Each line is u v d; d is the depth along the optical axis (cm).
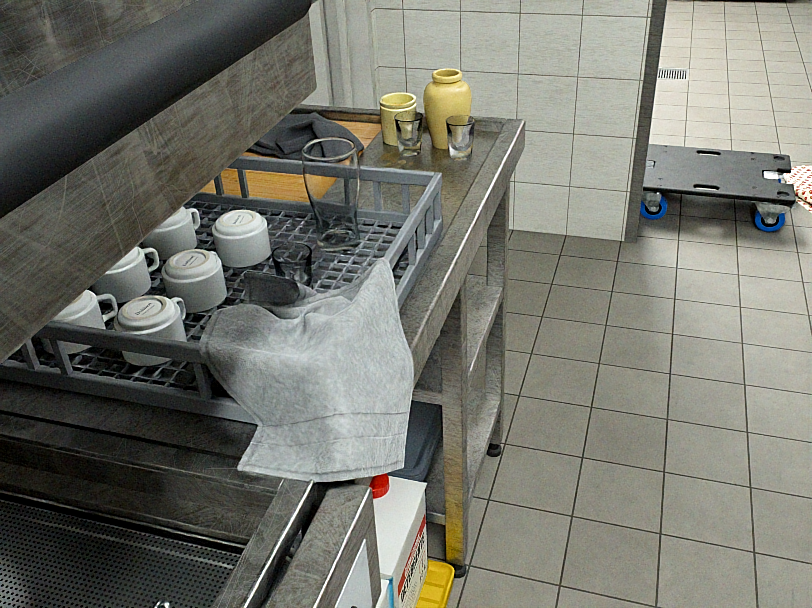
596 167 285.8
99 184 38.3
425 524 165.6
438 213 127.2
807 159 349.4
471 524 190.9
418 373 105.2
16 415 97.4
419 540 162.1
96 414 96.2
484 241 302.5
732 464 203.3
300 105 175.6
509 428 217.6
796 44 482.2
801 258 282.8
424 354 107.0
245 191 136.5
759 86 426.2
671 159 320.2
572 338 249.9
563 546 184.4
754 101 408.7
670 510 191.8
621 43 260.7
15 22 32.2
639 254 289.8
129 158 40.3
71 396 99.3
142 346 91.7
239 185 147.4
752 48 479.8
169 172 43.7
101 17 37.0
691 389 227.6
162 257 123.8
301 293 108.8
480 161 151.9
